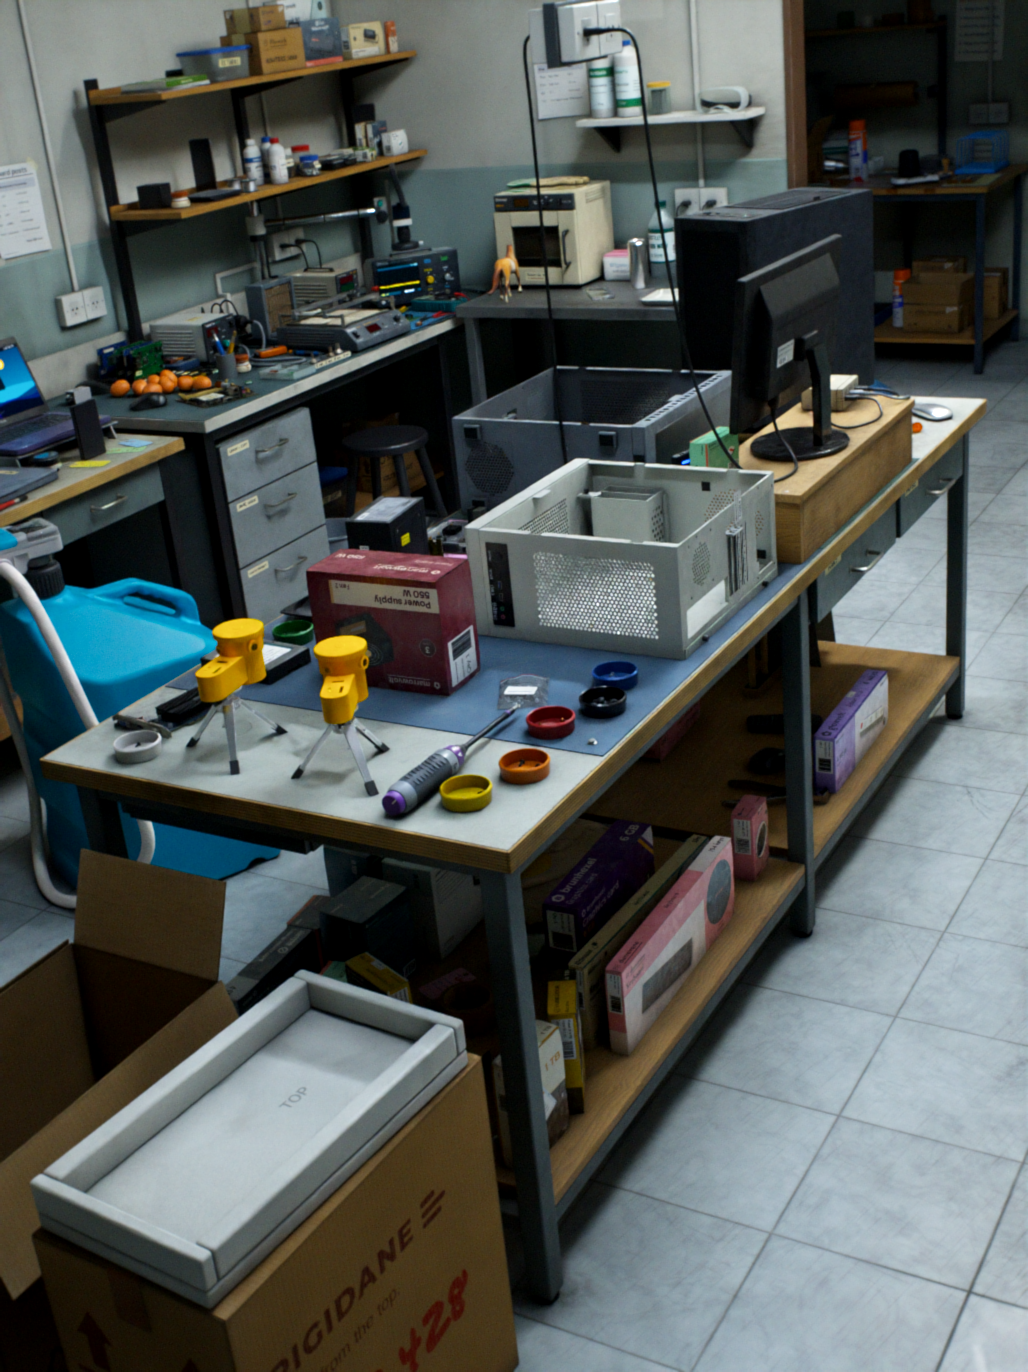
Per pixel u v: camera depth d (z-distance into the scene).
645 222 5.384
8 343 4.321
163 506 4.262
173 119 5.055
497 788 2.196
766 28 4.941
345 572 2.485
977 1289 2.337
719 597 2.698
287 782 2.274
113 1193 1.871
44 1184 1.829
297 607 2.860
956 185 6.820
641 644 2.553
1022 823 3.530
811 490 2.847
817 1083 2.796
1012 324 7.512
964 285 7.096
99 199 4.831
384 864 2.916
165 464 4.232
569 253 5.214
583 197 5.193
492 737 2.339
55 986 2.432
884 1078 2.791
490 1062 2.645
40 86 4.583
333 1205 1.855
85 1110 2.087
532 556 2.590
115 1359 1.866
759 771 3.485
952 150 7.411
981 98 7.261
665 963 2.725
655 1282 2.412
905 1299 2.334
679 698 2.433
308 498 4.744
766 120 5.052
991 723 3.983
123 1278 1.780
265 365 4.820
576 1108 2.511
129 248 4.963
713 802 3.393
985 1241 2.421
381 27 5.401
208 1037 2.267
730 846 2.933
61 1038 2.456
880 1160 2.605
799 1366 2.242
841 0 7.392
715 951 2.889
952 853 3.444
